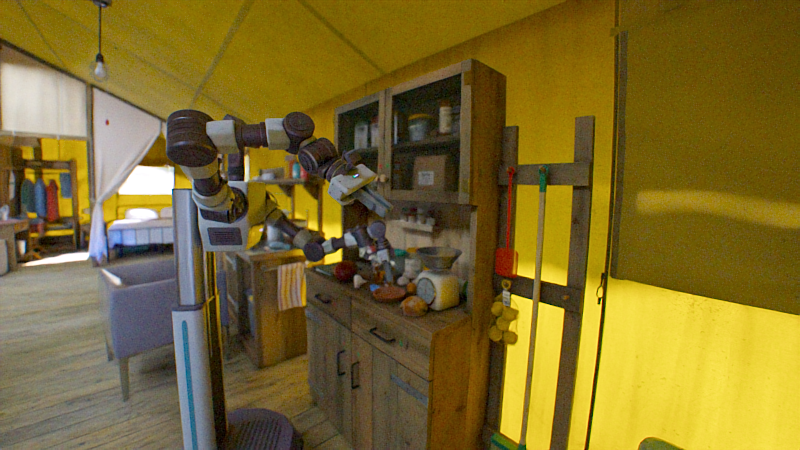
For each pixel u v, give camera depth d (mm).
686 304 843
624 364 970
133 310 1716
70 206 5811
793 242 664
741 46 716
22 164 5174
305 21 1640
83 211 5800
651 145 882
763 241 706
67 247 5413
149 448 1391
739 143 716
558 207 1131
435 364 1015
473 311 1151
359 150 1621
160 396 1766
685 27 800
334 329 1493
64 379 1851
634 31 896
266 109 3101
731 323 766
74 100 4258
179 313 1013
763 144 682
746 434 739
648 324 918
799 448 665
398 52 1665
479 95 1089
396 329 1123
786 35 658
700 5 782
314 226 2732
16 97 3836
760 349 722
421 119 1264
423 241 1600
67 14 2419
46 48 3390
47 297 3201
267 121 651
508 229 1144
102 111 4437
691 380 832
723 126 741
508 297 1127
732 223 753
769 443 705
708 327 804
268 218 1289
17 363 1979
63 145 5681
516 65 1235
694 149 796
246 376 2026
